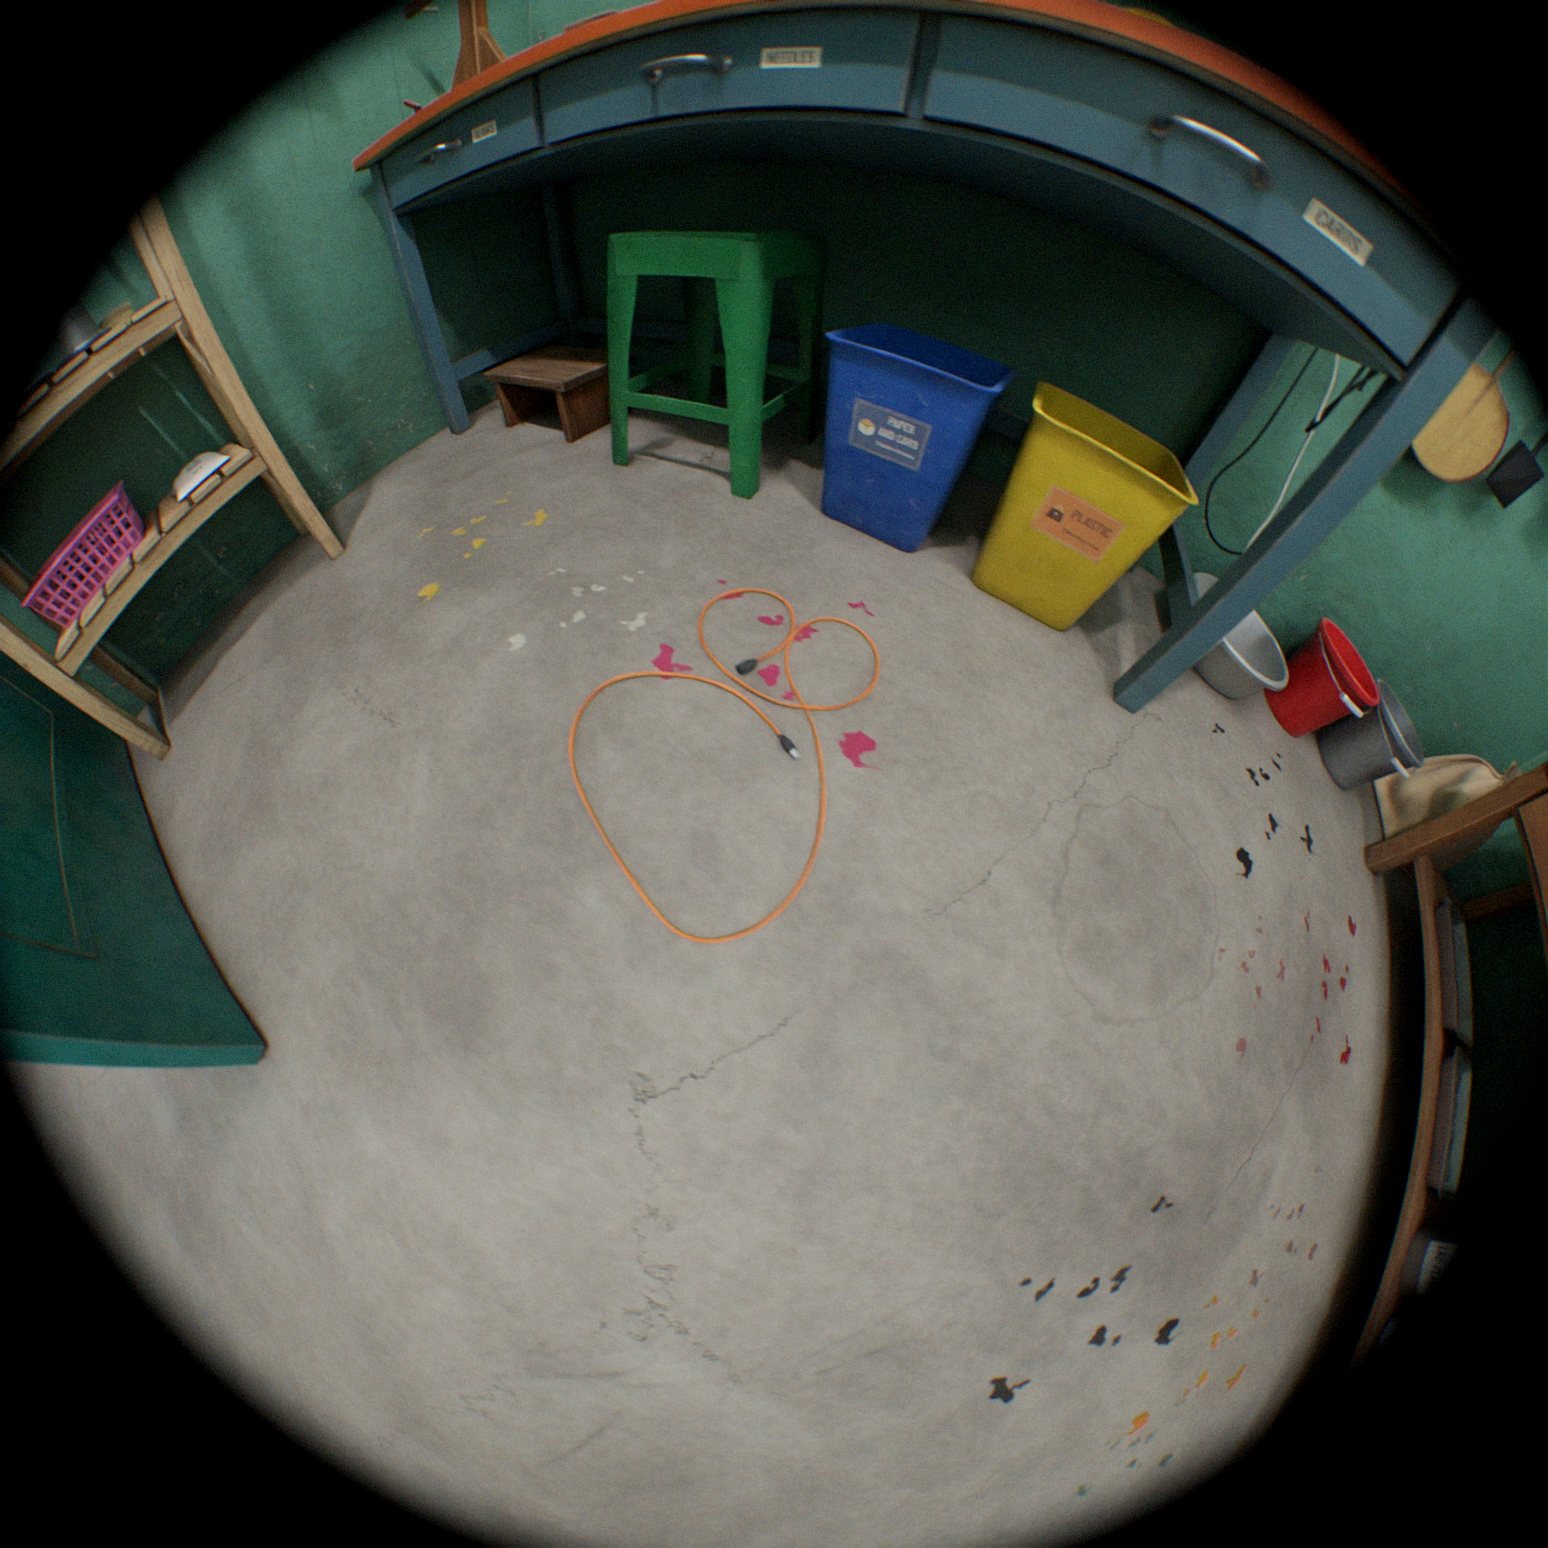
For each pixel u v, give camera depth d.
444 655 0.559
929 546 0.753
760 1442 0.158
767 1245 0.292
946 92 0.144
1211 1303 0.196
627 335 0.565
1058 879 0.491
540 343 0.914
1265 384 0.377
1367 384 0.253
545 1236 0.269
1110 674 0.662
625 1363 0.204
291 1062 0.287
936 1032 0.405
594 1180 0.308
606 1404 0.169
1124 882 0.494
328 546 0.620
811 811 0.506
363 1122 0.282
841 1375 0.213
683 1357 0.217
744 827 0.491
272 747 0.459
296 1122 0.255
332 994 0.339
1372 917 0.481
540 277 0.820
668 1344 0.223
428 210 0.440
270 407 0.461
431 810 0.457
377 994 0.352
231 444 0.412
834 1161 0.339
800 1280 0.274
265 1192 0.193
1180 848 0.523
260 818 0.409
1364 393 0.267
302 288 0.352
